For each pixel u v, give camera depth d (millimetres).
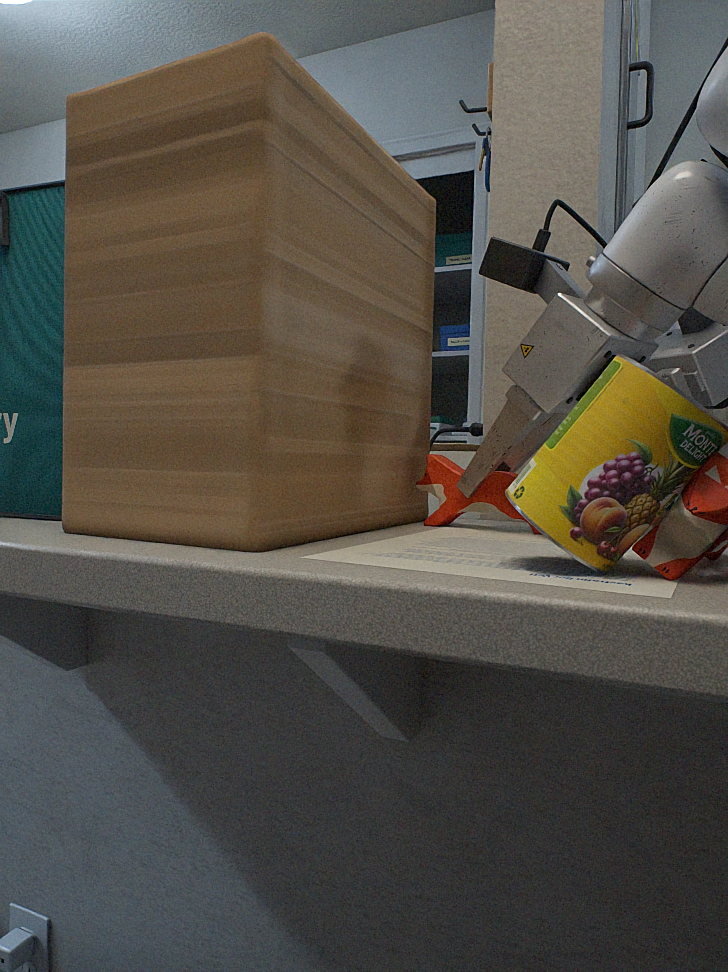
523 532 597
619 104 888
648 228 471
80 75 2580
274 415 442
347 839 679
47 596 441
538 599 313
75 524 506
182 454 459
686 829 551
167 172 460
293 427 465
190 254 452
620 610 298
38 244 601
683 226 458
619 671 298
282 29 2275
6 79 2620
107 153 486
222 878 743
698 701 545
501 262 554
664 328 502
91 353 497
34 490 613
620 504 355
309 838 697
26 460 615
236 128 433
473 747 623
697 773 547
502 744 612
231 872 738
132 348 478
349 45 2354
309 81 467
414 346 653
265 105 424
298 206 460
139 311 475
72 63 2502
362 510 565
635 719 565
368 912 671
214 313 444
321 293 492
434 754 639
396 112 2288
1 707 883
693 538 370
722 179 450
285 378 454
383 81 2305
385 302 590
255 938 727
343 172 515
